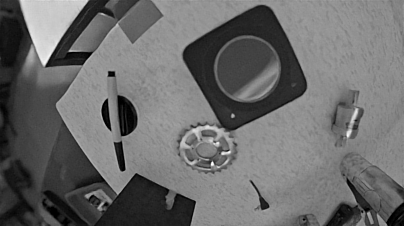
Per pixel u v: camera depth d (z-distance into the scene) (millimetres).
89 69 166
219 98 134
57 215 365
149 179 204
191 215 176
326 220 190
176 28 140
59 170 301
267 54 118
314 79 135
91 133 196
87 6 214
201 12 133
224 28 117
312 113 145
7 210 1976
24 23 974
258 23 111
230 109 136
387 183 86
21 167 1869
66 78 1074
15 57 1096
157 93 163
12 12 940
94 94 176
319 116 144
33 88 1188
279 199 184
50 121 1268
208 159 172
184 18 136
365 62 118
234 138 161
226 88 131
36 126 1355
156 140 181
